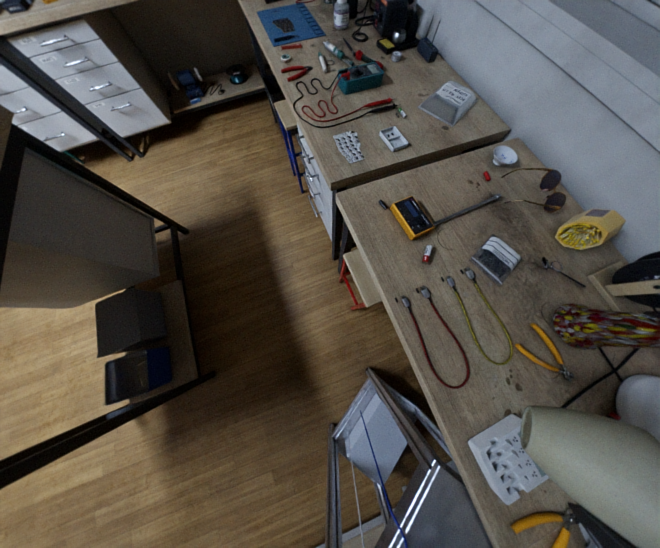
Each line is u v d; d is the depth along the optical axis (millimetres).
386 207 441
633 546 116
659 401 305
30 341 1117
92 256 693
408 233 419
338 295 1193
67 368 1072
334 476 646
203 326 1142
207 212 1376
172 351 953
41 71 950
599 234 385
